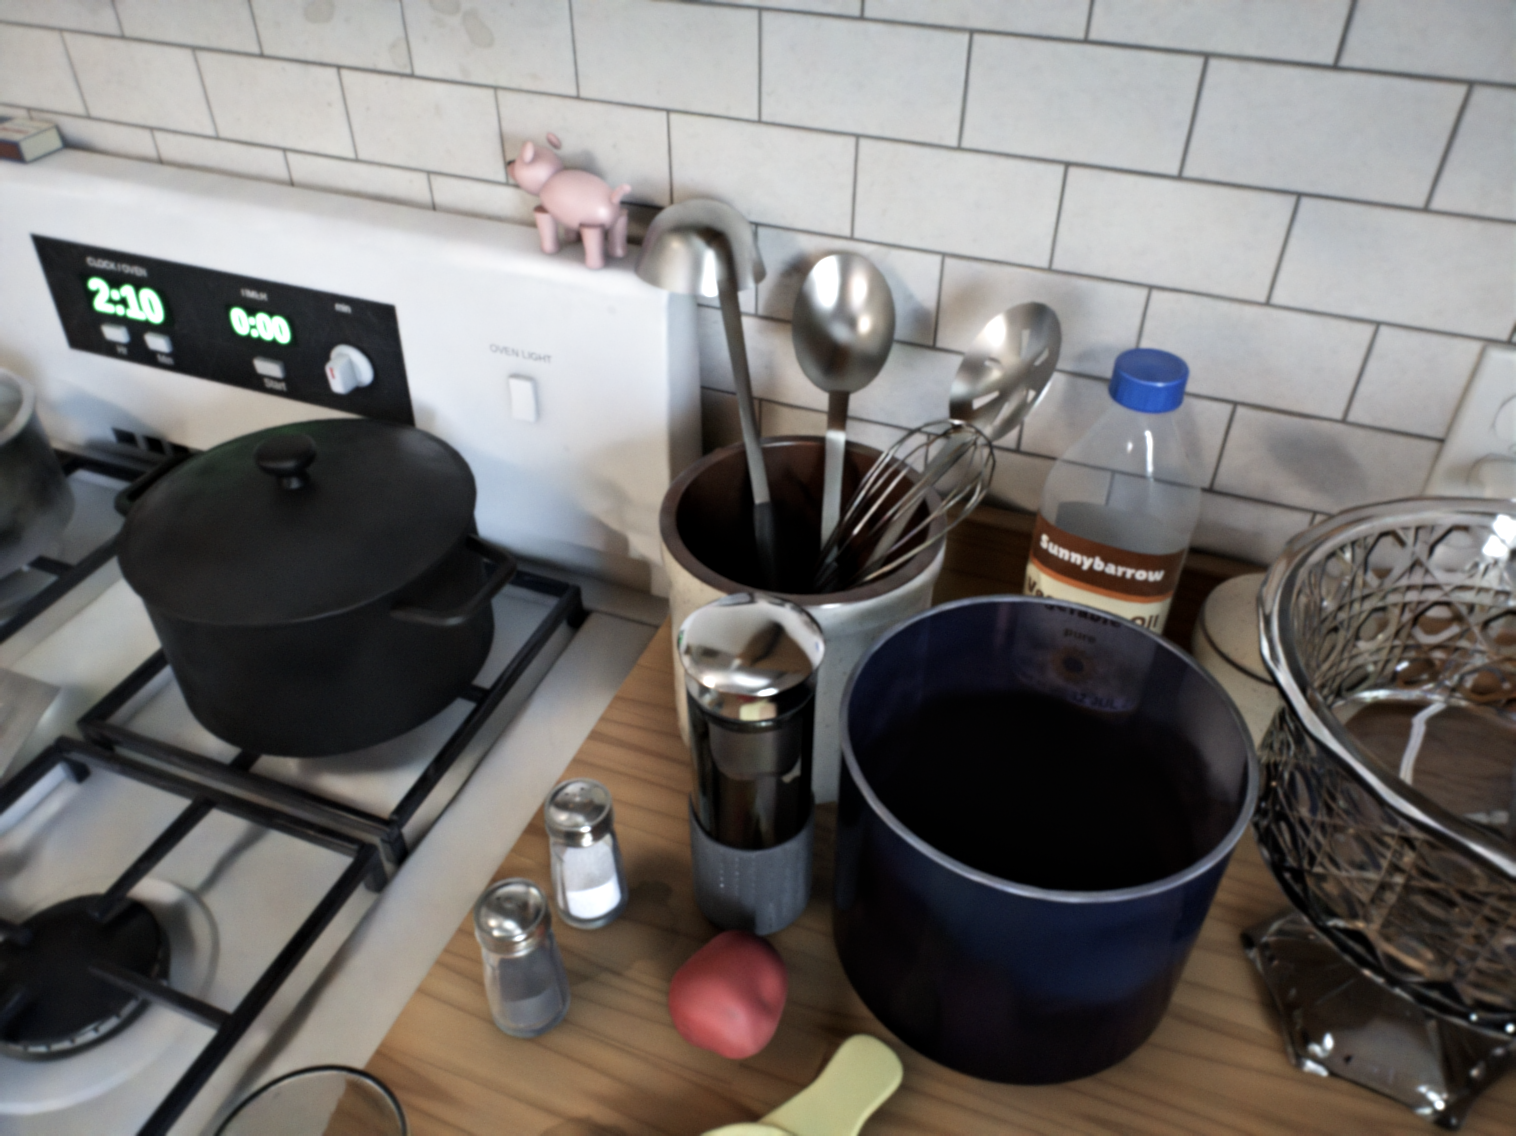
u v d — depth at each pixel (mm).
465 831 758
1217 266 686
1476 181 612
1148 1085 603
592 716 835
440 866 737
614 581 944
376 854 719
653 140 770
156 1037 659
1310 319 684
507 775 793
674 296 769
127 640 896
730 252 728
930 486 678
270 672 719
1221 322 704
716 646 562
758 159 751
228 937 712
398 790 799
